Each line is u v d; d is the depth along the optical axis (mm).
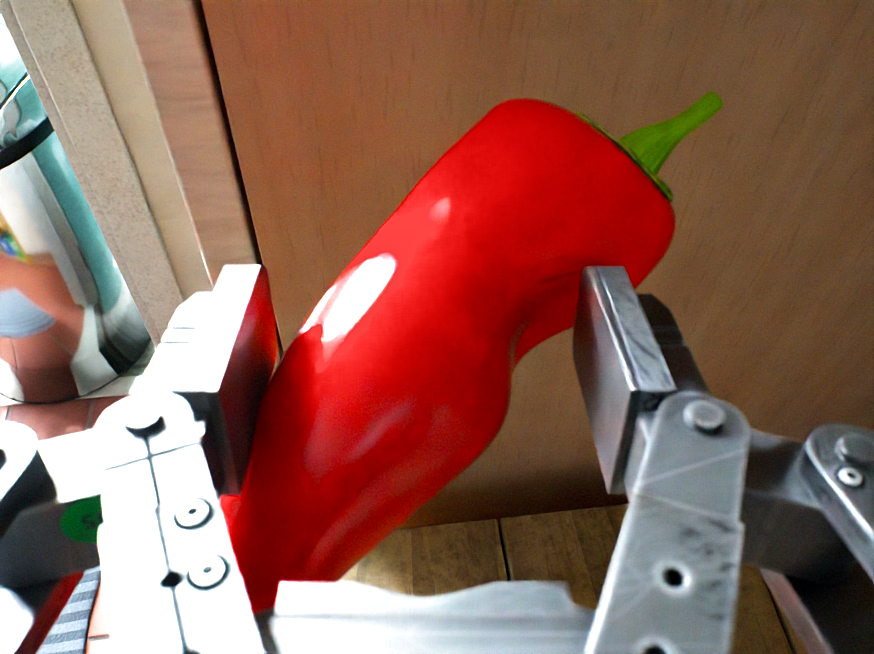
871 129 235
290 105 201
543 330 150
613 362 112
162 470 88
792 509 92
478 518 448
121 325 1375
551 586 78
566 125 135
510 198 130
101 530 75
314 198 228
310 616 74
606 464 116
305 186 224
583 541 368
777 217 263
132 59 814
